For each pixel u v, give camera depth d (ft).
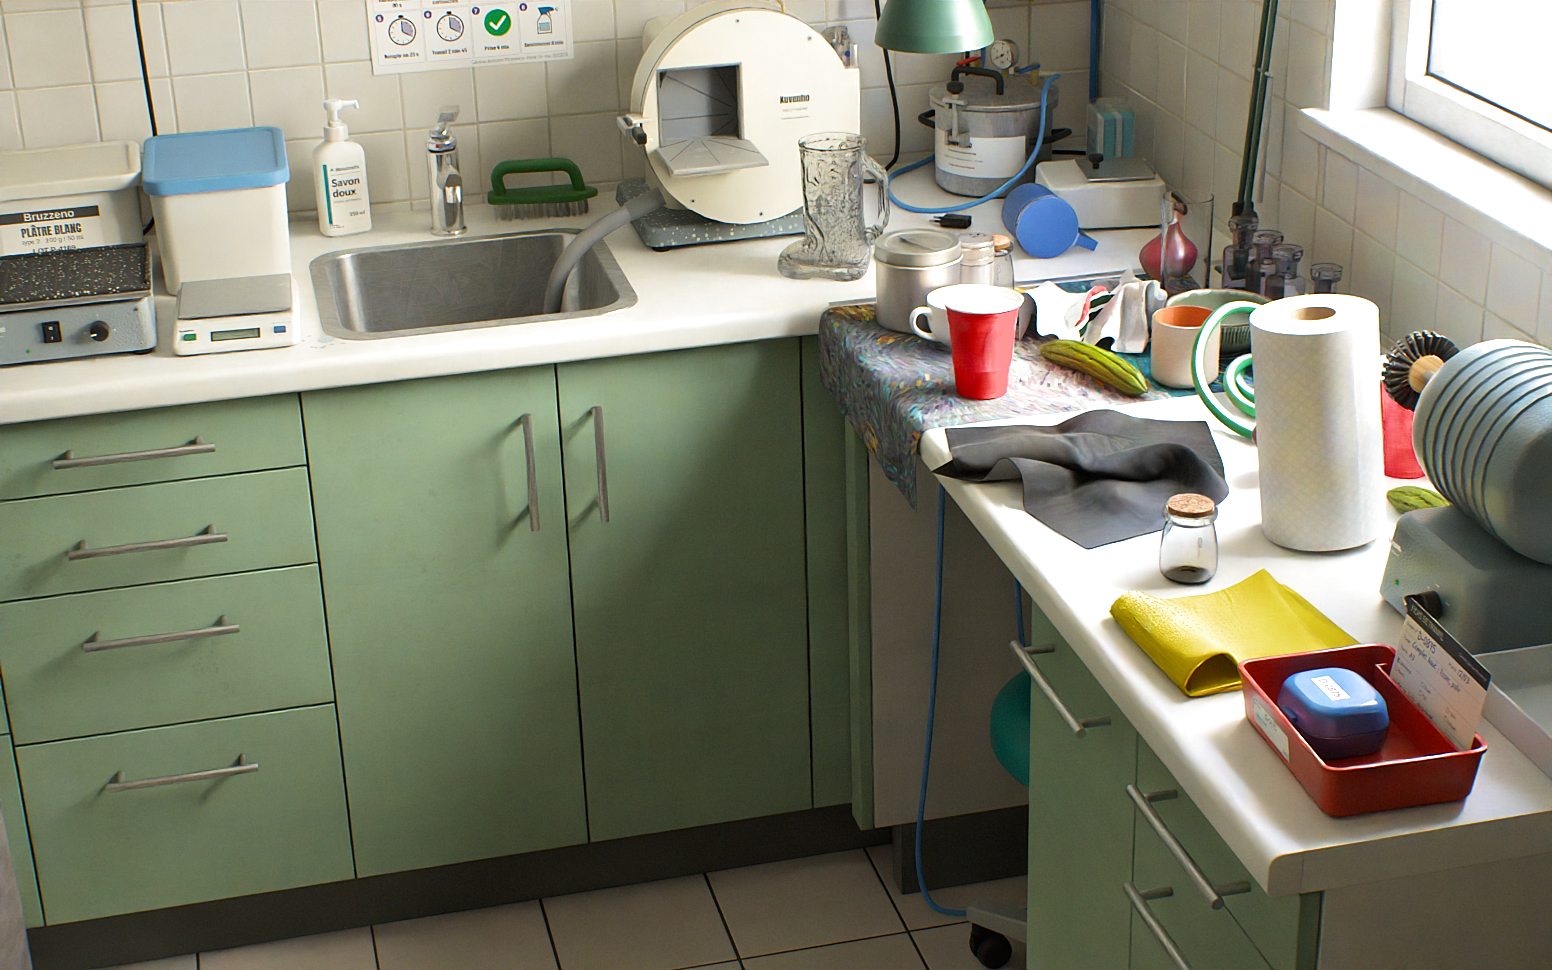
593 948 11.147
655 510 10.663
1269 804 6.508
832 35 11.998
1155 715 7.003
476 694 10.804
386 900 11.332
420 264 11.320
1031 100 11.571
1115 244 11.039
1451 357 7.862
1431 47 9.723
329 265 11.113
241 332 10.058
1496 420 7.006
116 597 10.215
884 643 10.905
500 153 11.855
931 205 11.684
